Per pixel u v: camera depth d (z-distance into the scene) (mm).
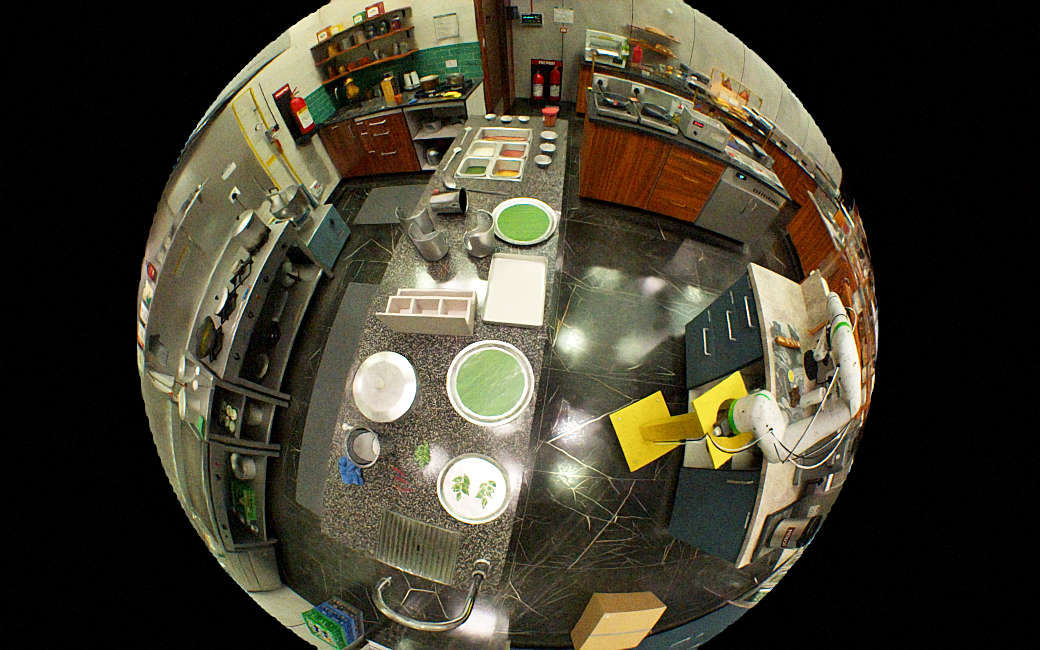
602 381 1727
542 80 2866
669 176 1742
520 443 785
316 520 1388
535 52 2516
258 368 1569
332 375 1812
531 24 2006
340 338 1922
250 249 1329
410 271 1032
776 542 390
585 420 1641
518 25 2075
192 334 1041
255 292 1289
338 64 1519
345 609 992
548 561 1303
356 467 755
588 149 1748
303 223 1766
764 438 578
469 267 1022
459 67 1779
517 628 1071
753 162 1426
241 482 1256
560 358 1799
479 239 914
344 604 1043
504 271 1001
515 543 1366
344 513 697
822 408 573
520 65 2774
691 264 2040
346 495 724
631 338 1824
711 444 780
